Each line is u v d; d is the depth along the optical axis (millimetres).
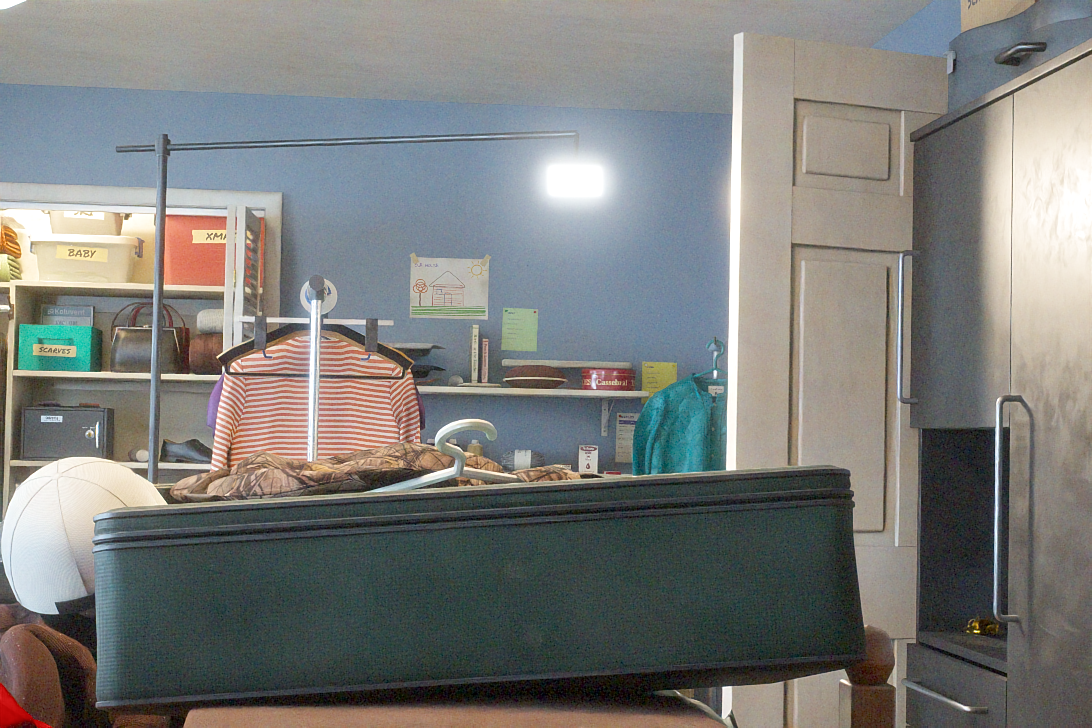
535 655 1466
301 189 6381
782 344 3424
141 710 1468
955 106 3242
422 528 1485
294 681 1462
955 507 3415
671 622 1472
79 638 1927
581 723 1405
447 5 4993
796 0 4850
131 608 1474
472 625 1472
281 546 1484
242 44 5558
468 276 6435
